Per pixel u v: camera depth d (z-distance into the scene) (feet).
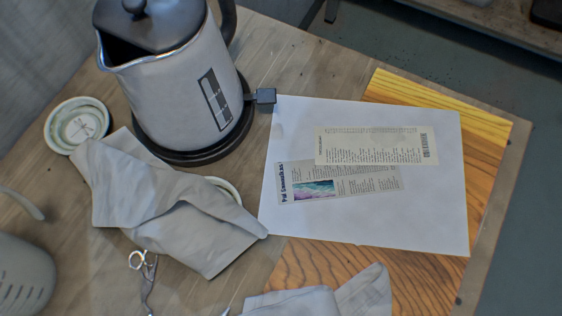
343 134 1.847
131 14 1.243
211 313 1.554
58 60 1.942
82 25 1.984
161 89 1.346
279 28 2.127
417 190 1.726
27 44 1.743
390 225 1.668
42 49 1.827
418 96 1.922
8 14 1.600
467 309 1.528
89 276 1.627
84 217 1.731
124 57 1.592
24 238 1.701
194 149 1.725
